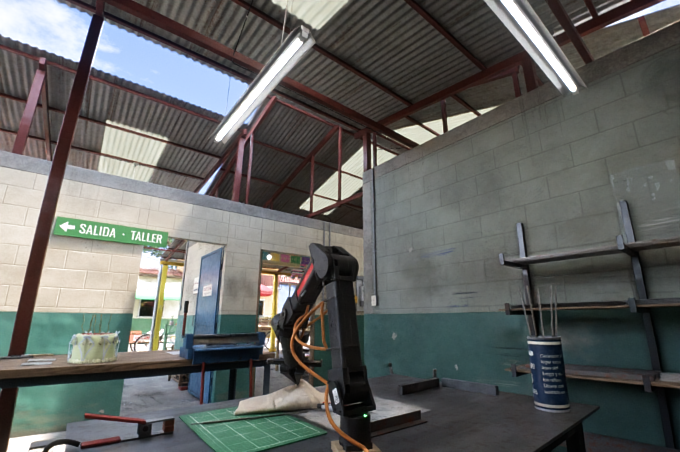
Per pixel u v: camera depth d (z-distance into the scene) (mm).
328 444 681
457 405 977
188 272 6710
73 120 2431
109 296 3556
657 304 1654
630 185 2140
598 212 2262
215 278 4621
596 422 2079
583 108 2433
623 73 2259
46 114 4203
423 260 3382
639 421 1917
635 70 2205
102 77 3870
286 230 5194
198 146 5386
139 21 2890
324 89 3784
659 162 2037
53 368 1522
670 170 1989
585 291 2250
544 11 2521
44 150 5189
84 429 746
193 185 6707
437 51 3079
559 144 2531
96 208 3627
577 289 2289
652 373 1771
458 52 3069
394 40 2974
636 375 1727
